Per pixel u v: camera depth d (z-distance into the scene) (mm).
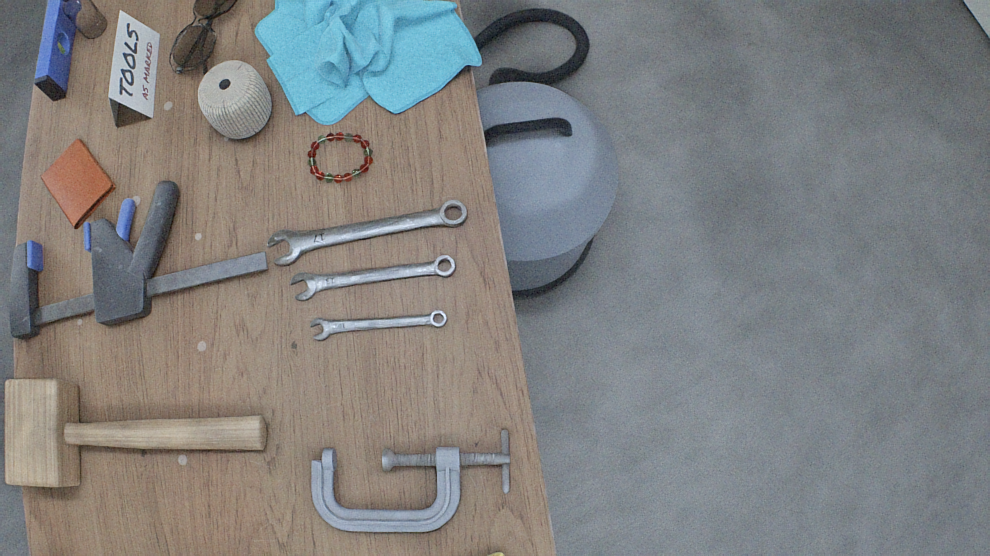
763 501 1328
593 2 1608
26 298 631
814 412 1374
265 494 615
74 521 600
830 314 1427
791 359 1401
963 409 1376
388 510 604
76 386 625
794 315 1425
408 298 663
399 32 724
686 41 1586
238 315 656
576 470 1342
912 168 1523
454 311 661
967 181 1522
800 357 1403
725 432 1363
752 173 1503
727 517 1320
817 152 1523
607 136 1125
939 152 1539
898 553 1296
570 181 1017
